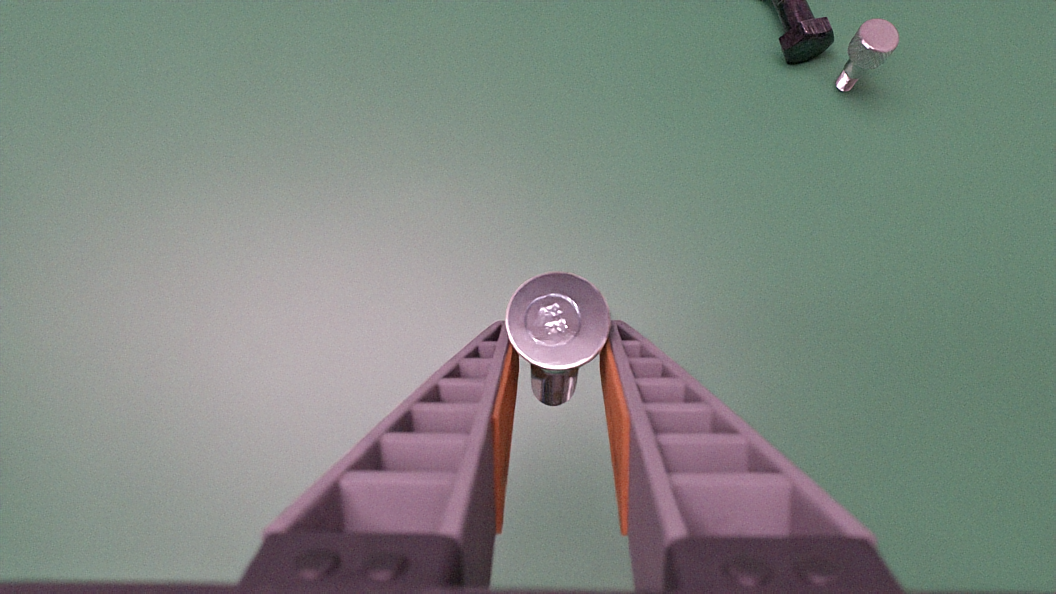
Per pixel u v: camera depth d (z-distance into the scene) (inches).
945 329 12.46
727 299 12.73
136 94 14.19
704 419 4.58
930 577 11.45
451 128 13.75
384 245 13.20
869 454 11.97
